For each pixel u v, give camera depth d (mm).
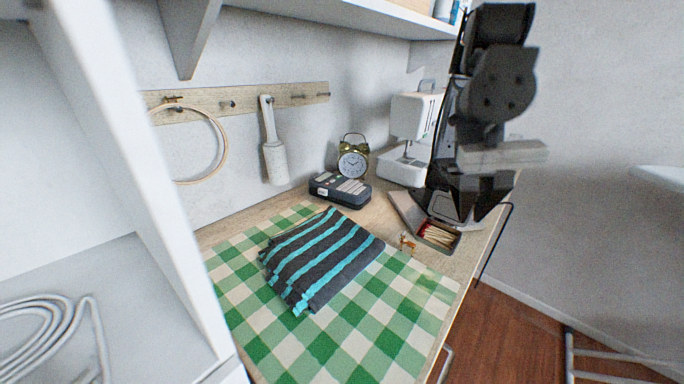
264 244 535
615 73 813
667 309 944
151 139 150
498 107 234
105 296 333
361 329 377
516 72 223
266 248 512
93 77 123
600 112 868
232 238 547
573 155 958
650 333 1006
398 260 511
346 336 367
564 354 1075
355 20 565
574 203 1011
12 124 308
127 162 150
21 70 299
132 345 280
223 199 601
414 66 1039
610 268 1013
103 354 264
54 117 332
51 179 350
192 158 511
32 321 298
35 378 248
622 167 882
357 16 509
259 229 579
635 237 928
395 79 1027
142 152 149
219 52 482
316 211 657
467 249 553
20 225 342
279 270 443
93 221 403
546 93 942
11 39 286
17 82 300
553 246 1119
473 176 311
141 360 267
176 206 176
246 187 640
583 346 1110
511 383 967
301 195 730
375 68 893
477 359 1040
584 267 1071
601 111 865
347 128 888
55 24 132
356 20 564
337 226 552
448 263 511
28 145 323
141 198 175
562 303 1184
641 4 731
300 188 768
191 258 199
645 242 916
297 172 768
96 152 347
